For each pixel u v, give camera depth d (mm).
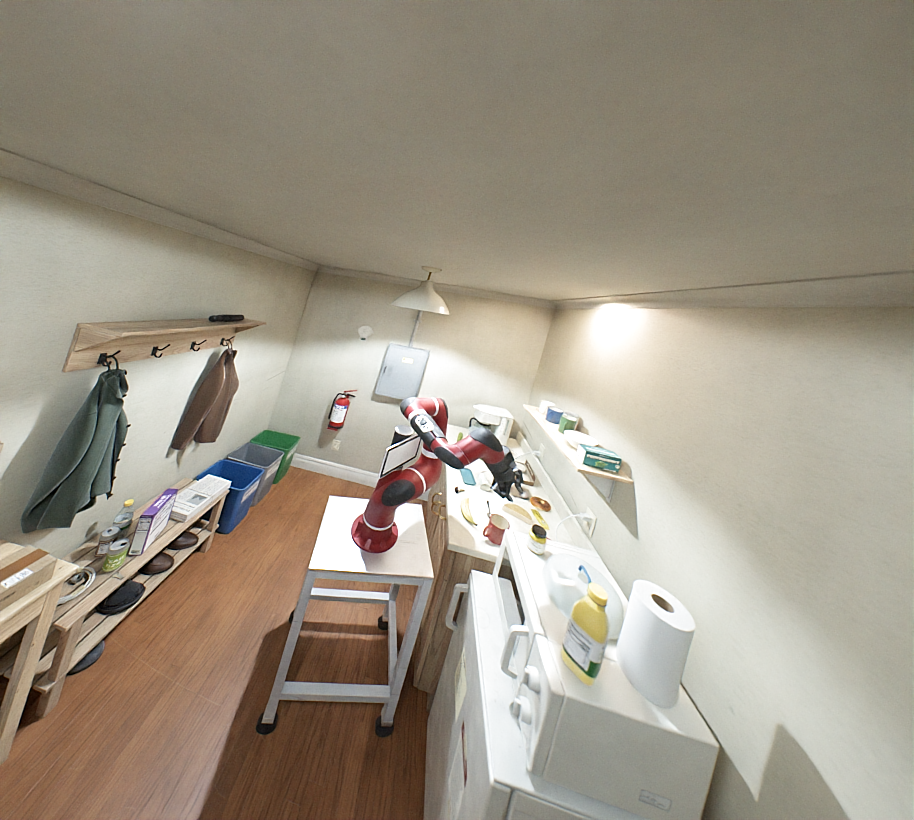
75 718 946
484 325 2337
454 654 975
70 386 1010
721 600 698
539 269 1065
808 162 288
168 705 1007
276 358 2322
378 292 2467
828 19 169
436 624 1111
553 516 1372
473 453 869
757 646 614
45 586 814
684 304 1046
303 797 870
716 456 802
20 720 924
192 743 935
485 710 697
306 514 1954
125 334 958
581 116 277
